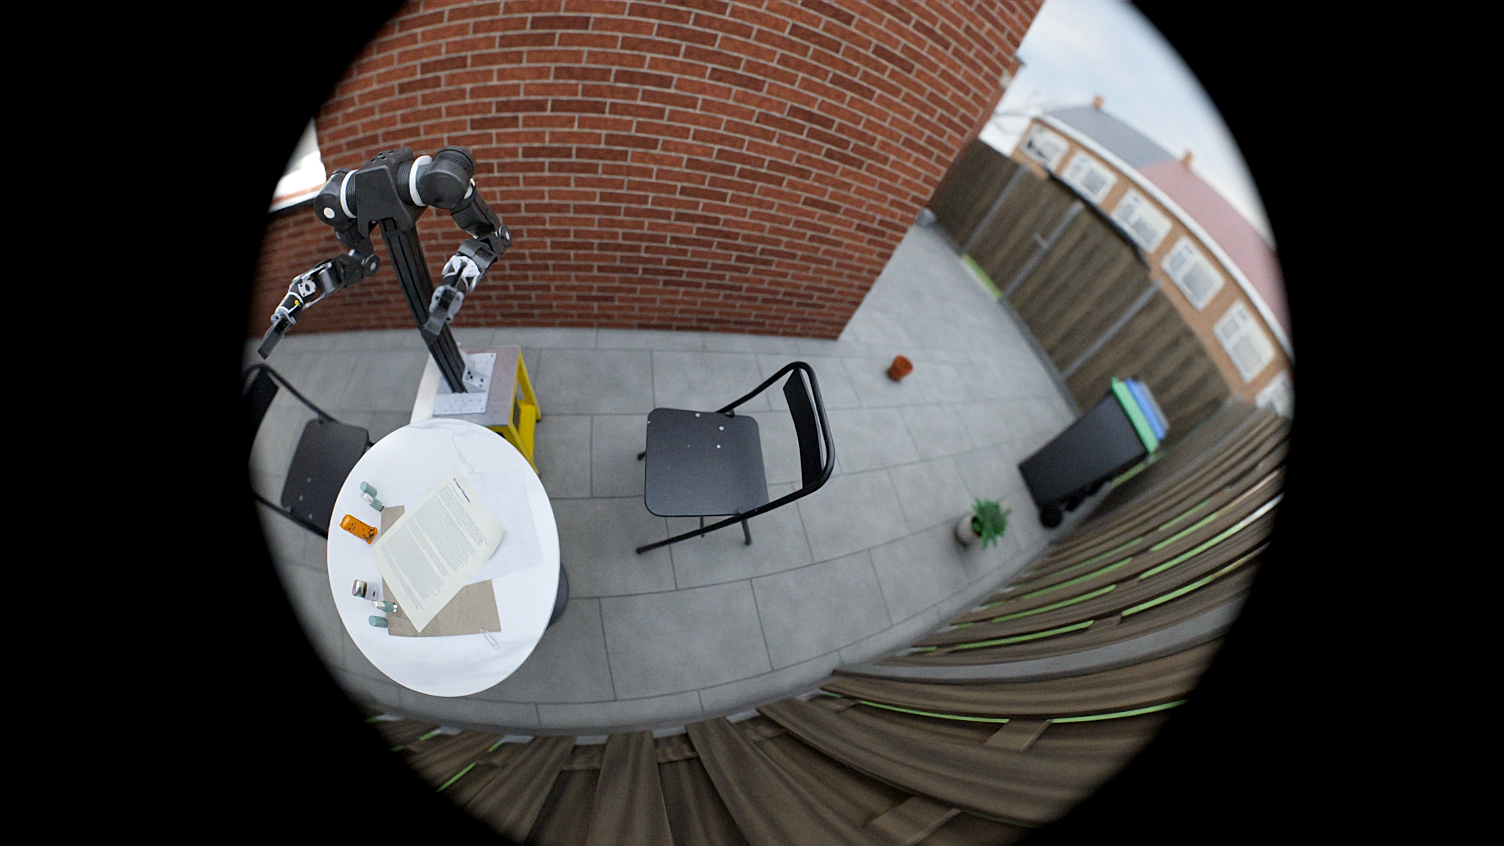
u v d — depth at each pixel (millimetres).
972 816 179
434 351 712
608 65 812
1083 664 366
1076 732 234
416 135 684
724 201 1399
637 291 1677
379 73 404
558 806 283
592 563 1133
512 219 1153
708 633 1116
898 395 2281
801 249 1711
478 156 883
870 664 1120
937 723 503
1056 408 3150
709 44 843
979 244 4476
